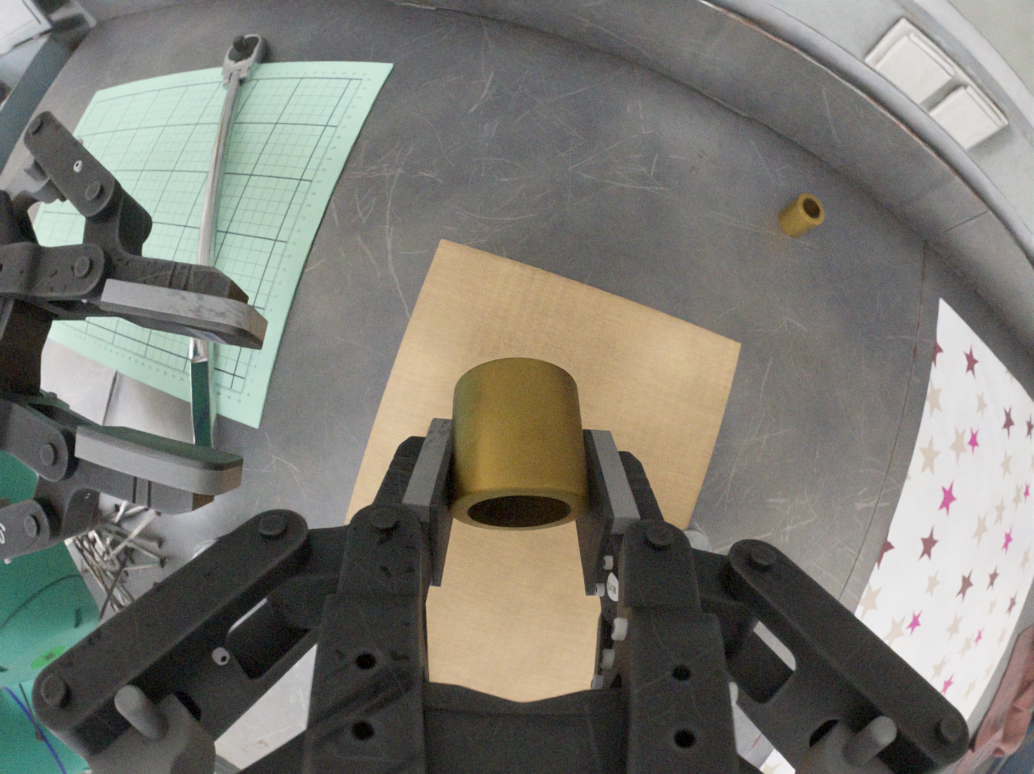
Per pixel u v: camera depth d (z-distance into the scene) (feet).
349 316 0.927
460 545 0.882
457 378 0.906
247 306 0.258
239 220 0.931
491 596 0.875
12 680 0.246
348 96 0.959
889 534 0.907
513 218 0.948
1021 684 0.830
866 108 0.717
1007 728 0.768
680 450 0.902
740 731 0.867
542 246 0.944
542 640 0.869
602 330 0.917
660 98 0.980
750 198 0.964
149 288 0.229
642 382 0.911
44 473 0.187
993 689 0.857
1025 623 0.881
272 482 0.899
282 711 0.853
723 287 0.945
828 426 0.927
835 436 0.926
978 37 0.367
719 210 0.959
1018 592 0.891
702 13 0.727
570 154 0.962
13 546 0.166
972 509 0.915
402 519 0.238
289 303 0.918
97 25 1.023
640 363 0.914
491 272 0.922
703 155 0.970
